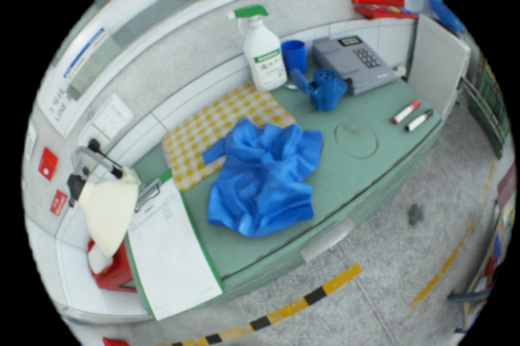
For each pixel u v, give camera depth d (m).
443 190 0.975
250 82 0.545
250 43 0.378
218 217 0.350
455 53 0.375
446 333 0.472
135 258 0.391
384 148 0.375
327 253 1.043
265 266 0.342
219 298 0.504
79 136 0.317
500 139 0.619
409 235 0.949
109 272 0.548
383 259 0.942
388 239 0.981
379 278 0.903
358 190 0.354
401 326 0.711
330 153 0.398
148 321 1.028
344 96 0.454
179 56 0.385
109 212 0.224
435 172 1.042
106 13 0.139
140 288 0.359
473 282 0.456
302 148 0.407
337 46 0.450
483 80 0.604
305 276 1.016
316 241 0.373
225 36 0.403
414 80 0.829
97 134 0.351
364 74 0.438
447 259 0.783
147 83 0.390
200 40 0.379
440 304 0.658
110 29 0.191
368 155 0.378
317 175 0.385
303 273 1.026
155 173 0.488
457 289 0.636
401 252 0.925
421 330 0.627
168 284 0.349
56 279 0.278
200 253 0.364
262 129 0.454
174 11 0.258
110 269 0.553
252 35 0.364
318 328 0.863
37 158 0.202
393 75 0.431
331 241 0.367
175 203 0.426
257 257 0.346
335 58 0.454
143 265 0.379
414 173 1.088
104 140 0.380
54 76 0.122
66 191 0.397
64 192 0.390
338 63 0.450
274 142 0.435
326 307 0.911
